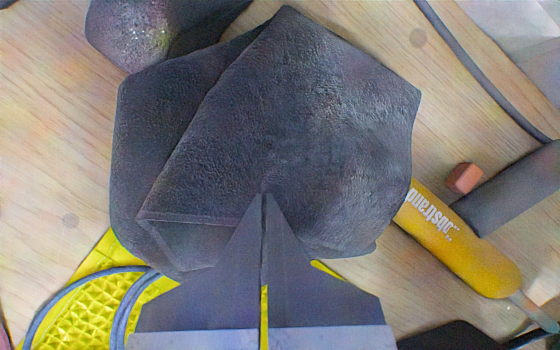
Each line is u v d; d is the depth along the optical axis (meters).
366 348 0.066
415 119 0.170
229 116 0.118
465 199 0.164
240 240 0.094
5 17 0.135
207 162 0.117
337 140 0.128
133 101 0.111
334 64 0.138
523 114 0.180
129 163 0.120
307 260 0.087
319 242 0.133
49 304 0.147
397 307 0.185
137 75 0.108
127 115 0.112
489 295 0.163
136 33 0.116
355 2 0.157
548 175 0.154
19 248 0.149
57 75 0.141
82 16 0.139
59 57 0.140
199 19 0.120
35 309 0.154
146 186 0.126
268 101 0.127
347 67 0.141
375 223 0.142
